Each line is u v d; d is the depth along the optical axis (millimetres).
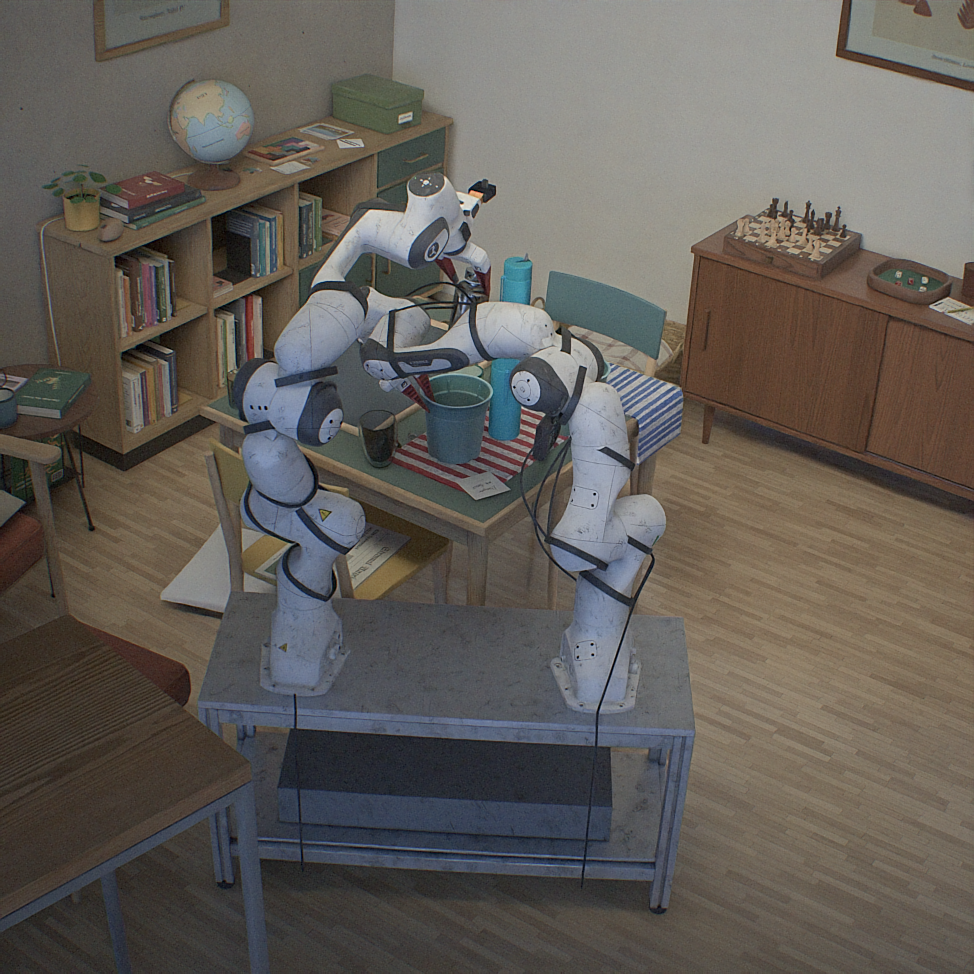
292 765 3321
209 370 4919
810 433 4904
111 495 4658
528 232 5676
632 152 5296
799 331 4778
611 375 3985
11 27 4149
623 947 3266
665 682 3218
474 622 3350
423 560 3681
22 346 4612
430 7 5506
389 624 3319
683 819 3631
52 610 4132
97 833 2087
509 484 3495
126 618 4133
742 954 3269
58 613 4123
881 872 3512
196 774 2213
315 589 3086
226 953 3153
